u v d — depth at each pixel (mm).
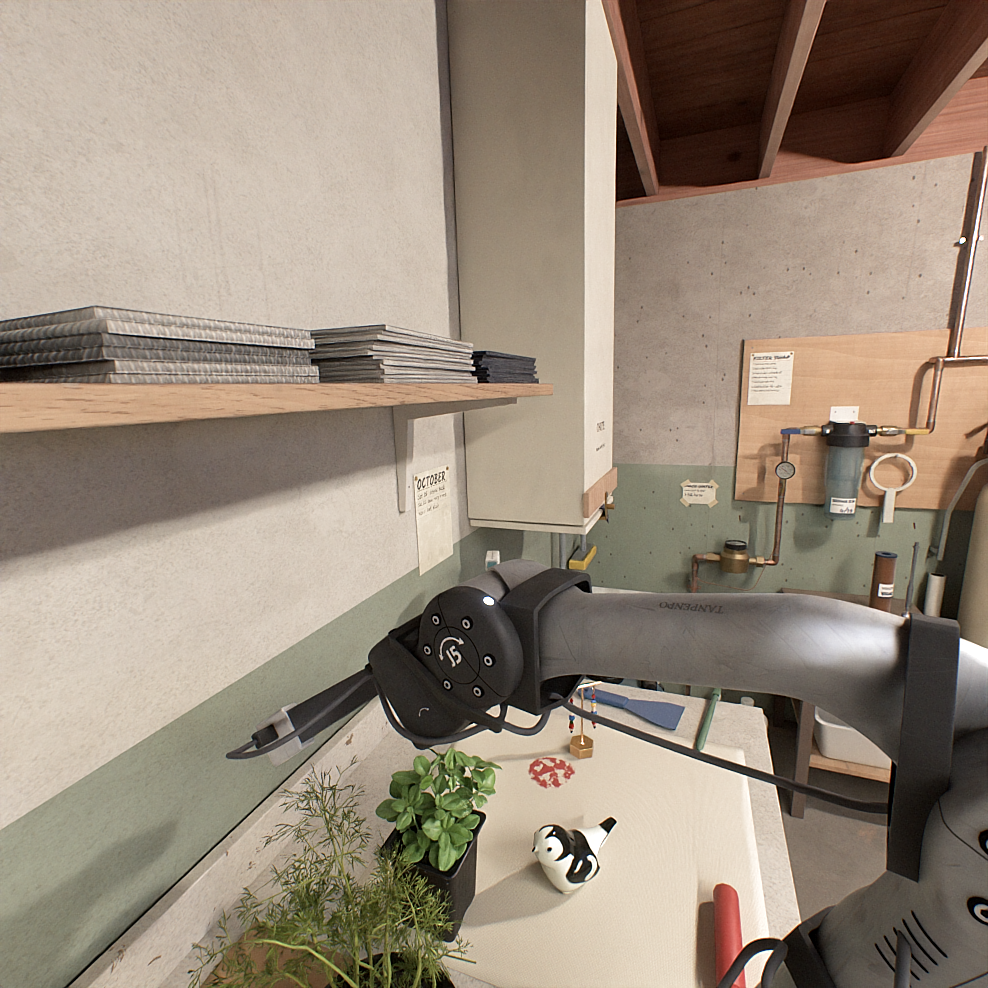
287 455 693
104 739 493
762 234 1971
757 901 593
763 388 2059
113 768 502
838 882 1560
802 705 1708
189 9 536
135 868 528
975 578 1749
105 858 501
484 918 582
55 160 434
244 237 610
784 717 2311
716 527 2251
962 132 1828
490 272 1100
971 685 181
